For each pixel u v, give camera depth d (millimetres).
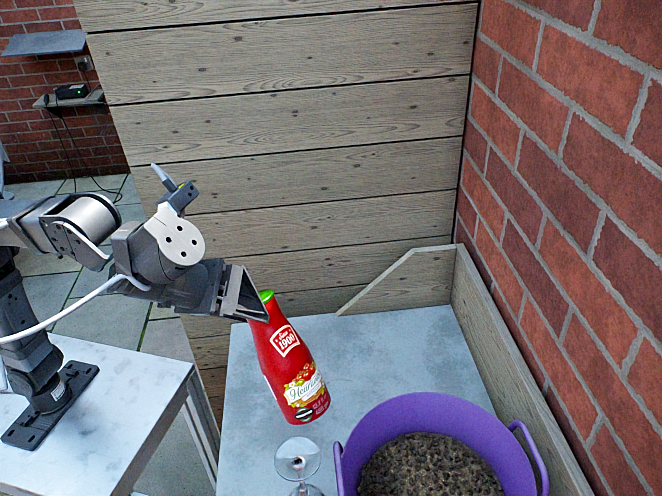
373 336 1039
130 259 560
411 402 772
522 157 737
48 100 3056
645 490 526
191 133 919
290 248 1102
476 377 942
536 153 692
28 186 3521
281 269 1136
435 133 967
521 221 763
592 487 633
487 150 873
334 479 798
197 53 836
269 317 709
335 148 968
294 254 1113
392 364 977
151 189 981
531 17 667
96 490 811
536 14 653
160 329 2316
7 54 2837
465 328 1004
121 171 3587
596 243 569
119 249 552
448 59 883
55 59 3092
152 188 980
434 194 1052
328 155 974
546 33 633
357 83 904
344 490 621
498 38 779
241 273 660
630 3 473
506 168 799
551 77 631
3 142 3377
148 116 892
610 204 536
